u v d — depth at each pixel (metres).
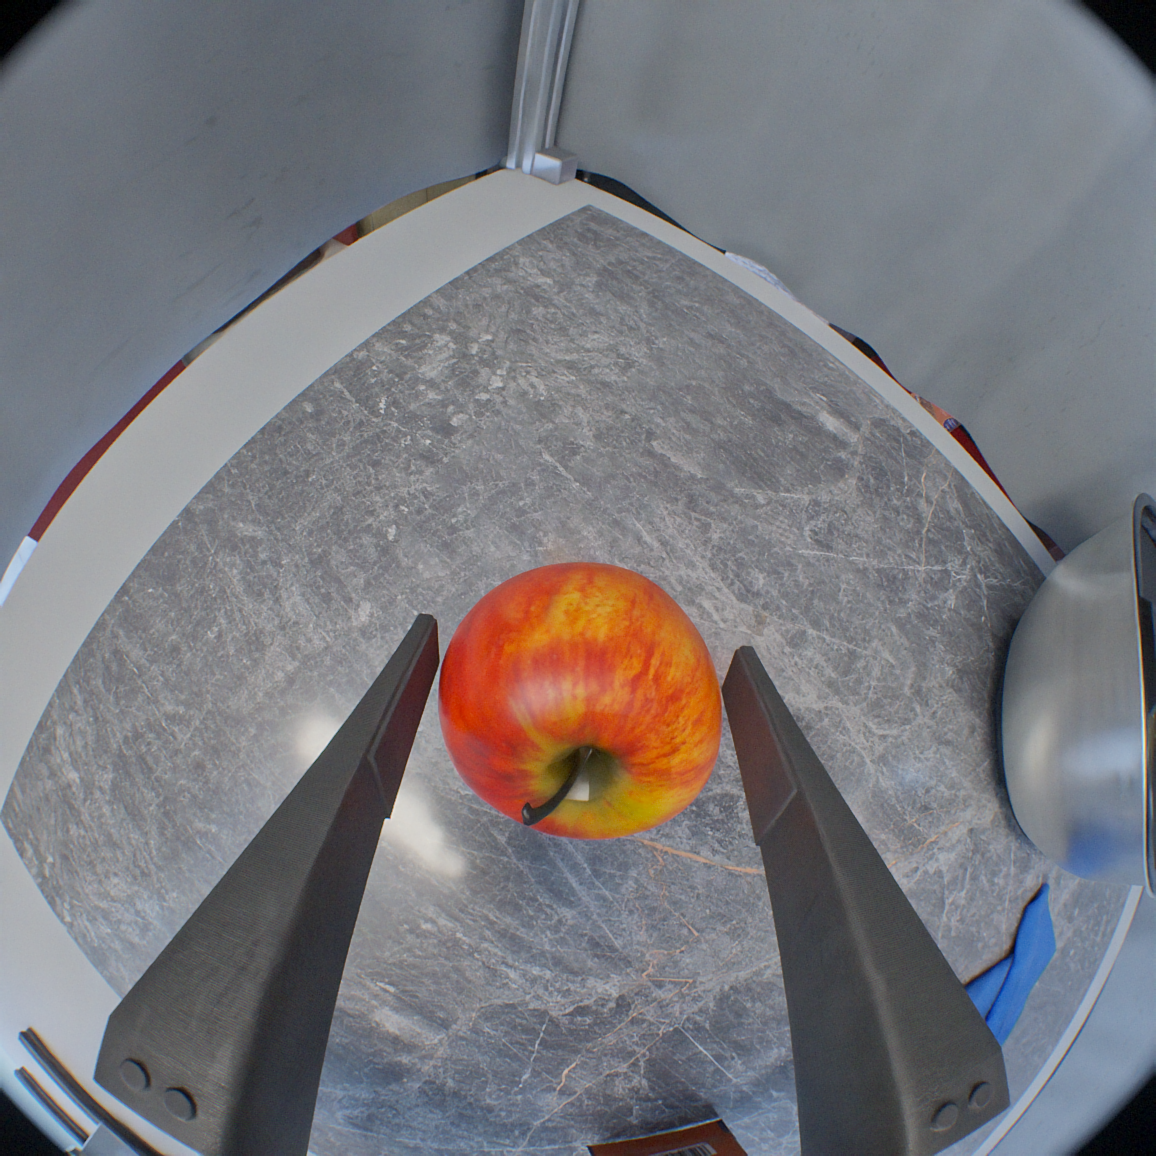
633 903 0.190
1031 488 0.293
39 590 0.183
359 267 0.286
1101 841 0.117
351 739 0.076
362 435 0.242
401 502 0.233
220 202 0.186
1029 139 0.112
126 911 0.140
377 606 0.216
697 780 0.104
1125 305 0.137
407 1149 0.119
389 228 0.304
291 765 0.187
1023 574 0.289
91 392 0.191
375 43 0.171
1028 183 0.138
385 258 0.292
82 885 0.136
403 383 0.255
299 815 0.060
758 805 0.089
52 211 0.089
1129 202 0.079
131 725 0.175
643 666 0.097
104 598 0.193
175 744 0.178
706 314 0.308
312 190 0.244
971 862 0.211
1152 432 0.164
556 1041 0.161
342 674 0.204
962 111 0.129
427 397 0.254
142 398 0.784
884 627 0.251
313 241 0.282
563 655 0.096
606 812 0.103
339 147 0.232
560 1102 0.146
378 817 0.080
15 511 0.173
